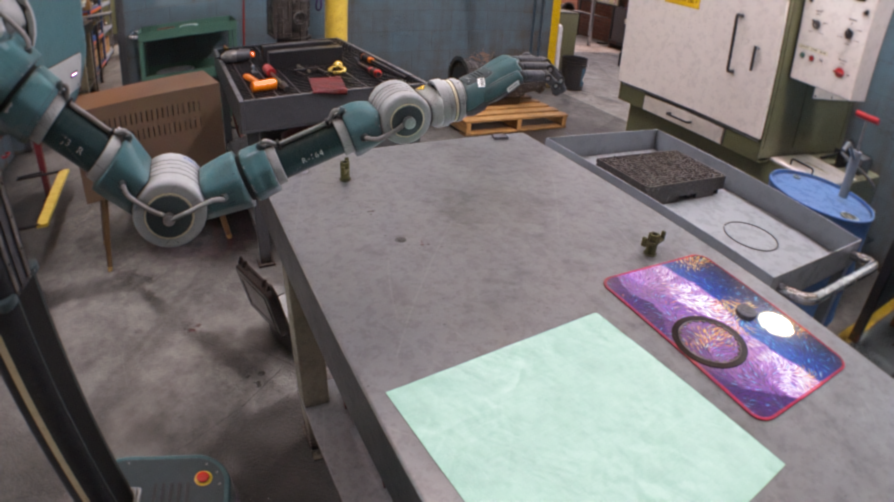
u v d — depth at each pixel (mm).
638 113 3373
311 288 844
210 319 2179
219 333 2108
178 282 2389
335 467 1376
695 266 955
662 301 853
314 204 1087
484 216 1078
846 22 1946
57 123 518
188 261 2545
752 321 815
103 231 2345
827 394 669
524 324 791
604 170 1340
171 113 2260
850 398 659
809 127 2634
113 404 1718
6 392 1674
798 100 2462
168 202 613
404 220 1046
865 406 644
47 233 2713
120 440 1589
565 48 6329
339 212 1062
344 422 1513
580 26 10536
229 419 1733
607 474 564
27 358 768
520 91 4674
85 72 4808
